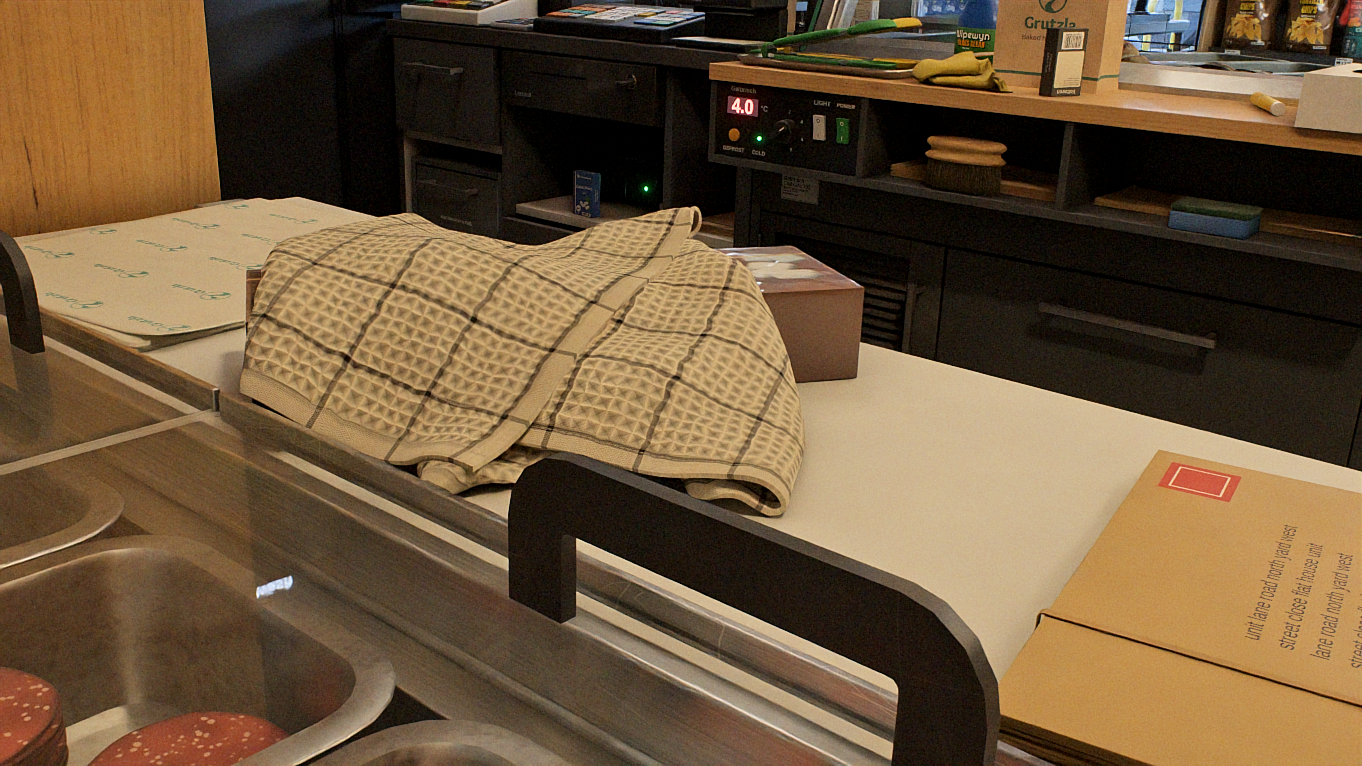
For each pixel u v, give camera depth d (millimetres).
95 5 873
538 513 351
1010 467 520
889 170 1894
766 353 541
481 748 366
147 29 905
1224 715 331
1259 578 405
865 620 282
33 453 558
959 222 1891
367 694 389
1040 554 446
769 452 485
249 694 447
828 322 606
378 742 366
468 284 536
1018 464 523
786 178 2081
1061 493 497
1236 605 387
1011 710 330
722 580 309
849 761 312
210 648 462
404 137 2762
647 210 2578
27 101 855
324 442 463
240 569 463
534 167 2613
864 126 1818
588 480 334
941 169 1758
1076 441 550
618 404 498
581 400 499
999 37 1764
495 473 477
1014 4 1743
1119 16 1726
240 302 699
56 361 580
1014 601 413
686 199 2324
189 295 709
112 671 480
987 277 1881
